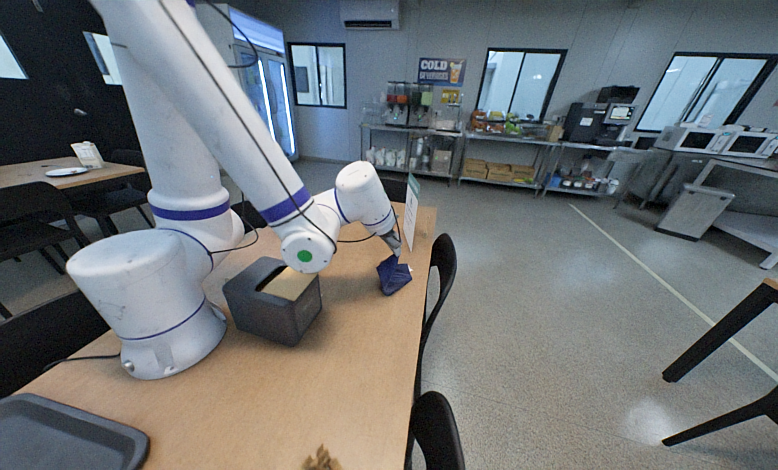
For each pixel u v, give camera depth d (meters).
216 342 0.582
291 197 0.399
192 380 0.513
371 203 0.560
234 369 0.538
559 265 2.263
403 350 0.604
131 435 0.410
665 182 3.465
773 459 1.042
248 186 0.387
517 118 3.706
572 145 3.438
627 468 0.986
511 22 3.471
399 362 0.576
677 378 1.287
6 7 1.955
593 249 2.570
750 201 3.330
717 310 1.848
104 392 0.483
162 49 0.295
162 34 0.291
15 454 0.395
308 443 0.432
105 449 0.406
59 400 0.467
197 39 0.315
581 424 1.116
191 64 0.310
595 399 1.218
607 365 1.387
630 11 3.143
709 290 2.062
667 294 1.982
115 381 0.502
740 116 3.354
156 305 0.461
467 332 1.532
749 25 2.961
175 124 0.460
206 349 0.557
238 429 0.443
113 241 0.466
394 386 0.527
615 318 1.713
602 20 3.243
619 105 3.199
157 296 0.457
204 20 3.072
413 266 0.916
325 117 4.784
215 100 0.331
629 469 0.984
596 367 1.372
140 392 0.487
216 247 0.600
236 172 0.375
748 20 2.945
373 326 0.663
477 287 1.919
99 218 1.717
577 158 4.066
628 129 3.720
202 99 0.324
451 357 1.374
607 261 2.375
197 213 0.546
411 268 0.904
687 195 2.792
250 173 0.375
